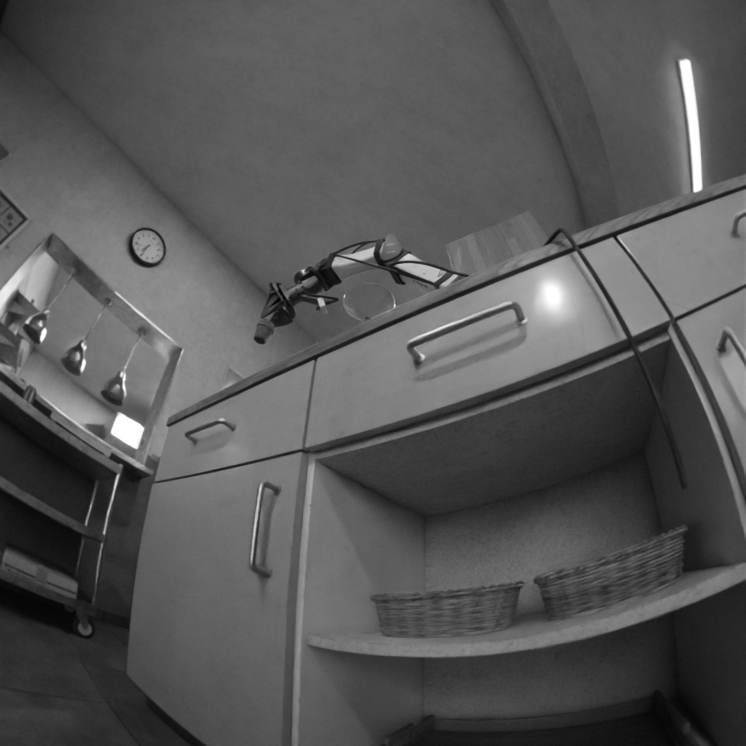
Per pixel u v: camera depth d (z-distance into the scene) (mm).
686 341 285
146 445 1837
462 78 1755
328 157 2322
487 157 2241
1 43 742
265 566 457
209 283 2730
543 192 2401
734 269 259
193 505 644
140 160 2134
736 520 172
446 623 385
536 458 558
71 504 1214
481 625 367
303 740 262
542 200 2461
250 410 705
